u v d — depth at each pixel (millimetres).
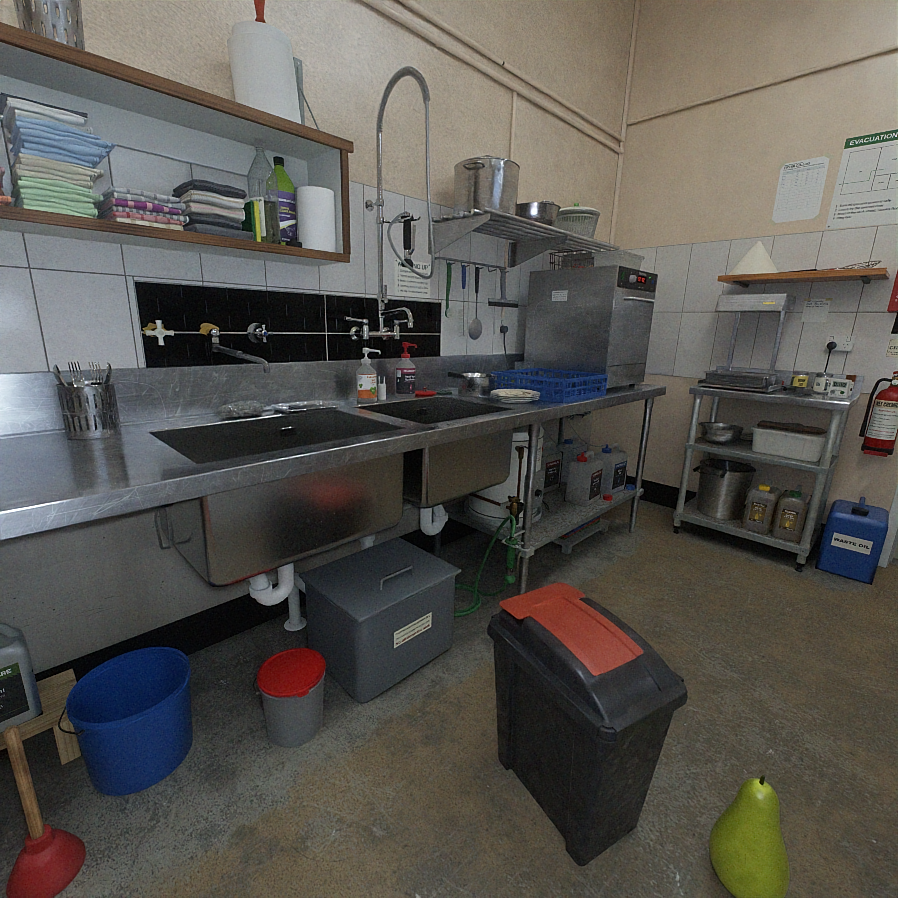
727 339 2860
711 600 2160
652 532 2869
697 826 1173
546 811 1187
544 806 1191
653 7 2857
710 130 2753
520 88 2310
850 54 2294
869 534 2296
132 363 1418
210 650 1751
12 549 1312
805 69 2418
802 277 2347
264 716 1466
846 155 2361
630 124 3057
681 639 1882
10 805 1181
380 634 1493
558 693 1016
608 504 2526
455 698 1556
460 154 2162
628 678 1016
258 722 1443
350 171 1797
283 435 1598
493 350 2596
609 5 2722
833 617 2054
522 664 1122
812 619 2036
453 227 2019
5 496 817
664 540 2764
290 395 1756
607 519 3047
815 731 1463
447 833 1142
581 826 1042
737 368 2834
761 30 2516
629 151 3089
